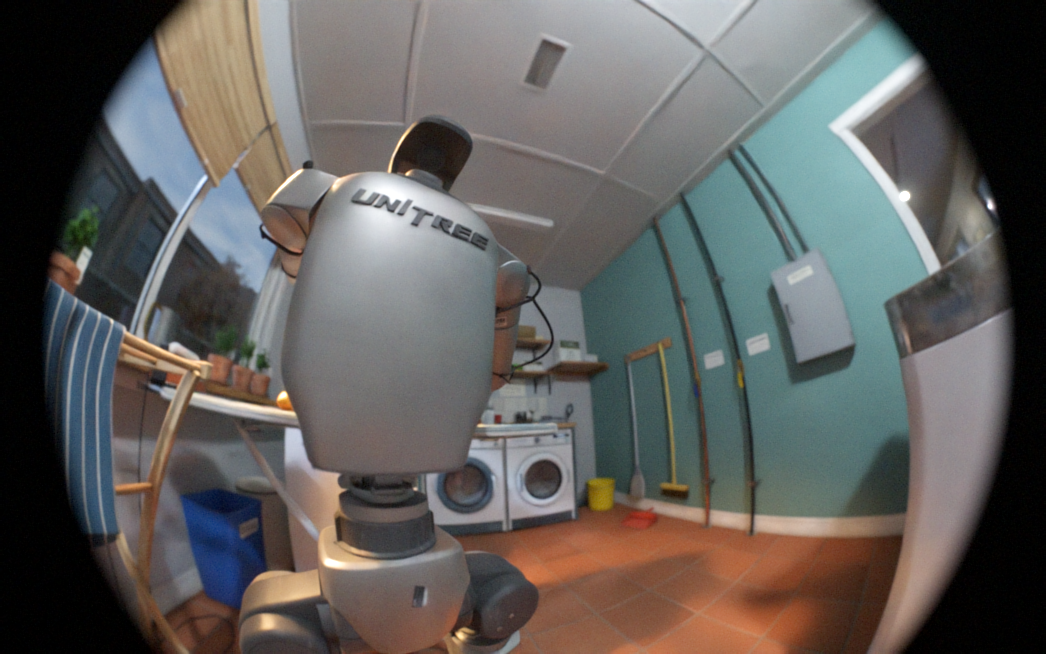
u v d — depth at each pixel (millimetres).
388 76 928
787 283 1073
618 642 555
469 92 1131
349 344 168
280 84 630
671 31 685
